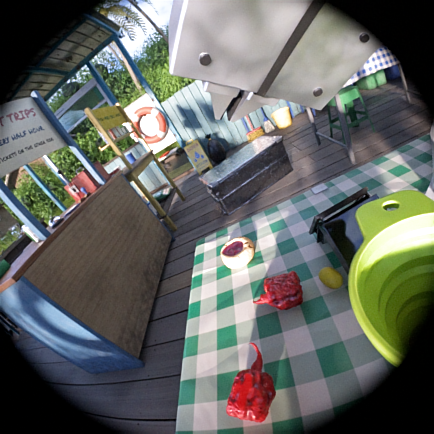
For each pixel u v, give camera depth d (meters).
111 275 1.190
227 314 0.248
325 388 0.143
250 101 0.150
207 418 0.165
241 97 0.153
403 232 0.118
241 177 1.841
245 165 1.798
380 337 0.078
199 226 2.075
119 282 1.222
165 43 17.318
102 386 1.100
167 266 1.796
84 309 0.941
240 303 0.252
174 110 3.351
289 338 0.191
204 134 3.551
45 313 0.846
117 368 1.125
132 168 1.930
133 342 1.109
